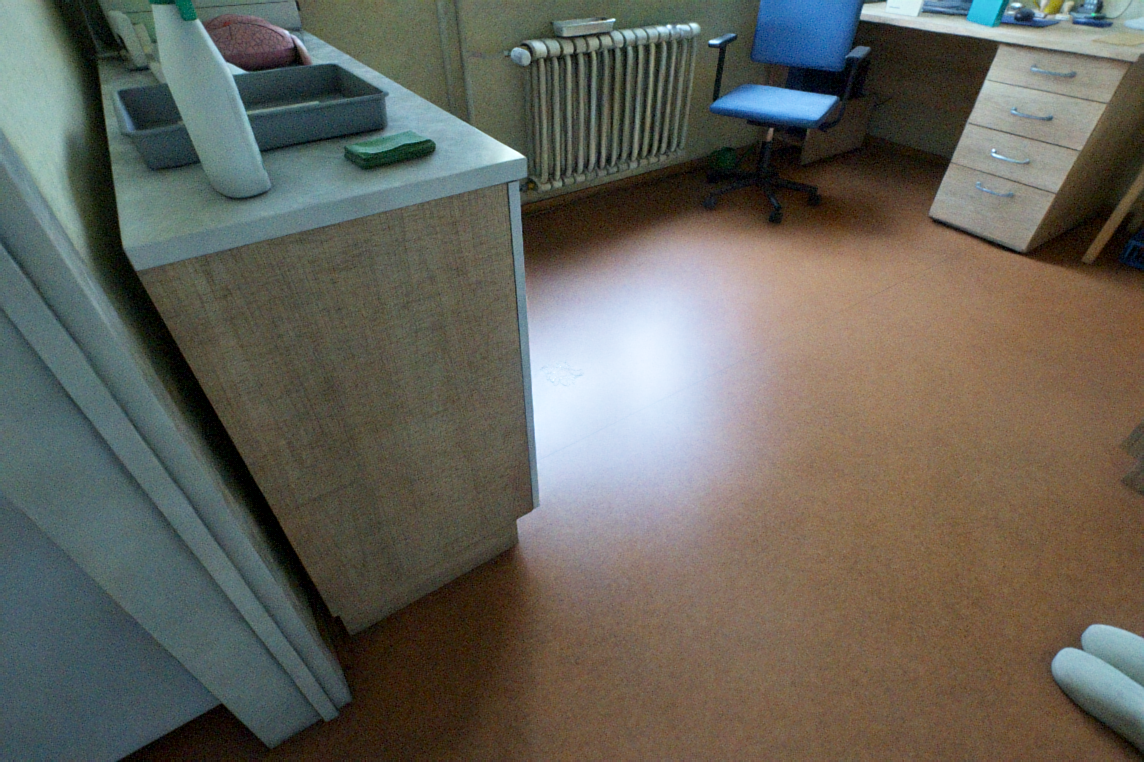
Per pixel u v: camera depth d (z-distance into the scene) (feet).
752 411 5.355
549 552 4.199
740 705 3.402
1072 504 4.532
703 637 3.715
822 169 10.156
